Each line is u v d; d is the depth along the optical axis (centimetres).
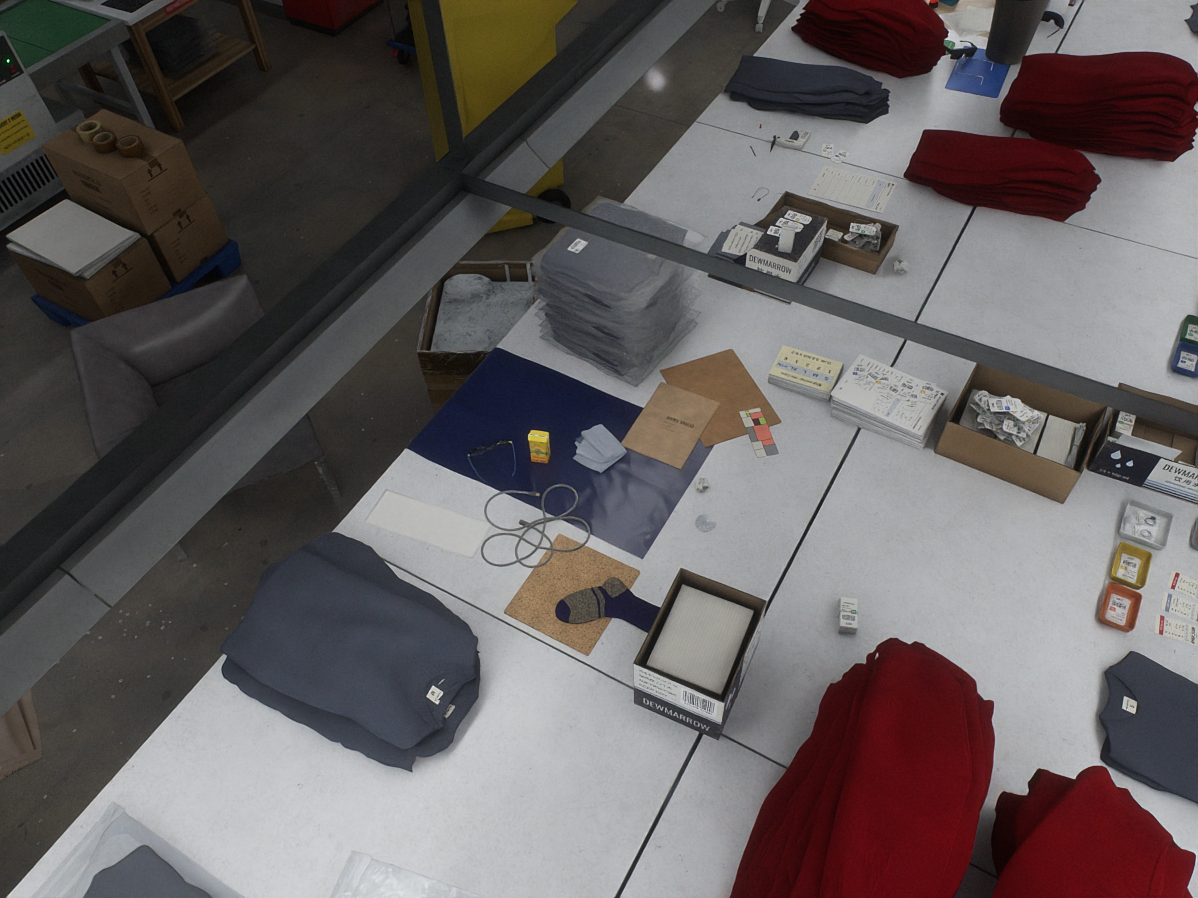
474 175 191.8
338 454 407.0
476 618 252.7
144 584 369.0
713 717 220.2
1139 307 318.3
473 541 268.3
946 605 250.1
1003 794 212.3
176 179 436.4
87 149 428.9
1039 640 242.9
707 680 218.2
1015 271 331.9
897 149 380.5
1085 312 317.7
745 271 166.1
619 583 256.6
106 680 343.8
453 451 289.4
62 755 326.6
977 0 454.0
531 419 296.4
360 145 555.2
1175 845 178.8
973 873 208.4
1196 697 227.7
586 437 287.0
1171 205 351.5
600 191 518.8
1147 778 218.4
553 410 298.4
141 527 142.6
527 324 324.0
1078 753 224.3
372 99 586.5
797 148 382.3
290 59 620.7
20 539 134.3
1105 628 244.4
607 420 295.1
